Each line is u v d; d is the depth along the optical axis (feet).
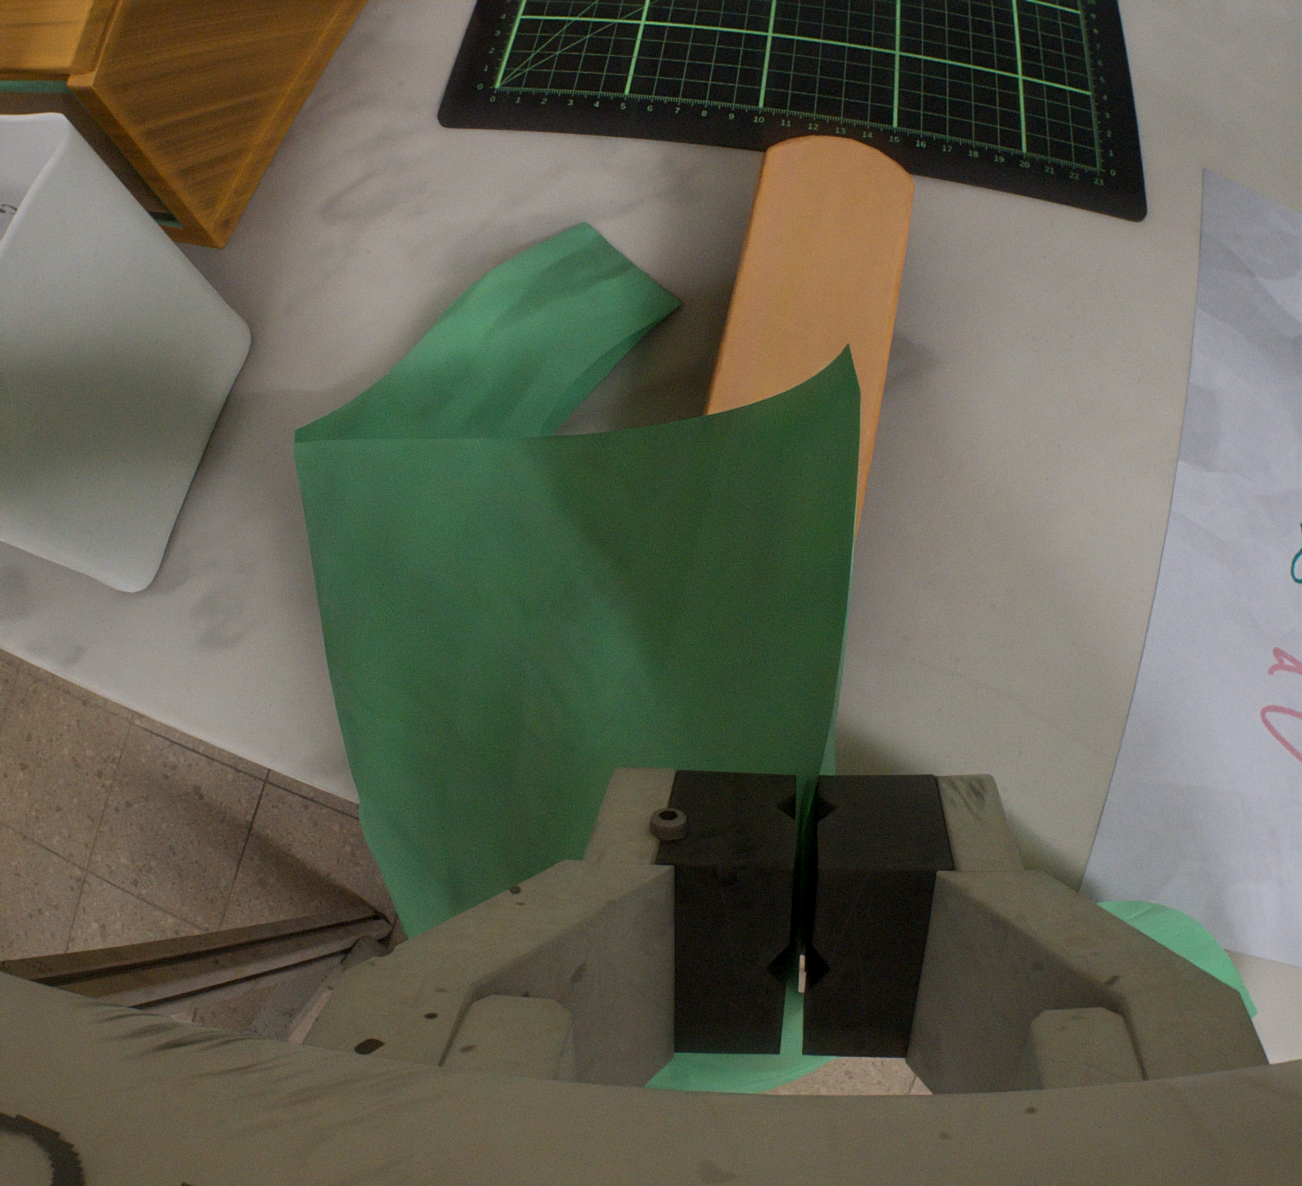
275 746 1.116
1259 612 1.046
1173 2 1.223
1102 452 1.100
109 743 4.076
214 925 3.891
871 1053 0.251
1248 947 0.974
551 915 0.218
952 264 1.159
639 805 0.266
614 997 0.230
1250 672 1.035
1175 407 1.102
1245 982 0.967
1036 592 1.077
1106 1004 0.178
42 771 4.080
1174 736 1.031
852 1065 3.590
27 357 0.831
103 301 0.912
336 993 0.189
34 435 0.879
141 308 0.977
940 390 1.130
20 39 0.840
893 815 0.256
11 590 1.185
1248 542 1.063
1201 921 0.987
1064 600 1.073
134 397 1.018
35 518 0.912
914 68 1.211
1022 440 1.111
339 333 1.207
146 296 0.976
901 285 1.158
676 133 1.215
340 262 1.227
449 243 1.218
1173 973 0.179
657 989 0.244
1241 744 1.021
